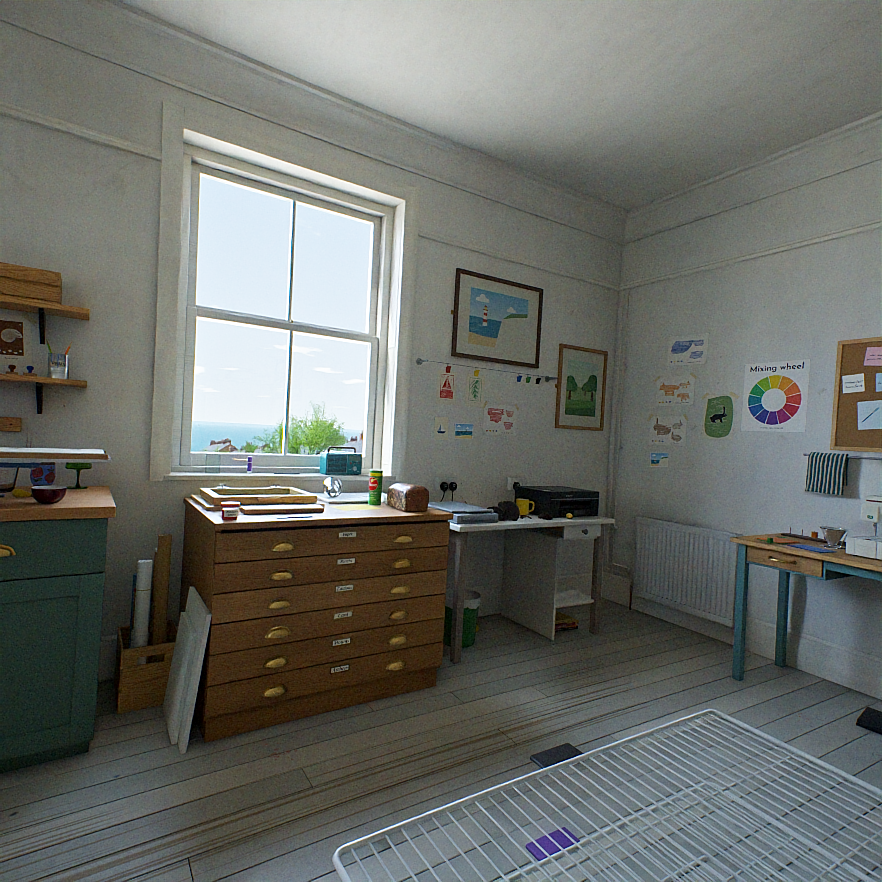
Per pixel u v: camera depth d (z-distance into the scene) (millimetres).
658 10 2266
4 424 2356
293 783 1917
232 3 2354
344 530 2361
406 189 3302
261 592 2185
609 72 2635
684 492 3834
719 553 3513
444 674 2818
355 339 3343
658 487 4006
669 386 3962
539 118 3023
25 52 2371
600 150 3317
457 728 2317
